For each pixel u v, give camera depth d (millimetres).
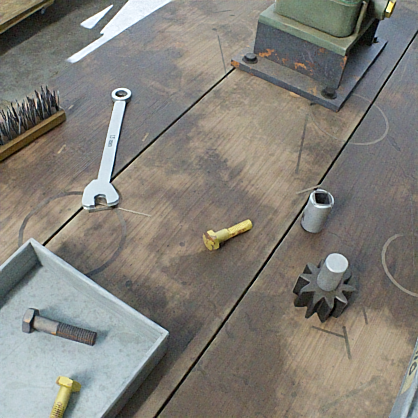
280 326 395
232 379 364
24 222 439
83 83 572
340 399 359
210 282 417
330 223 467
